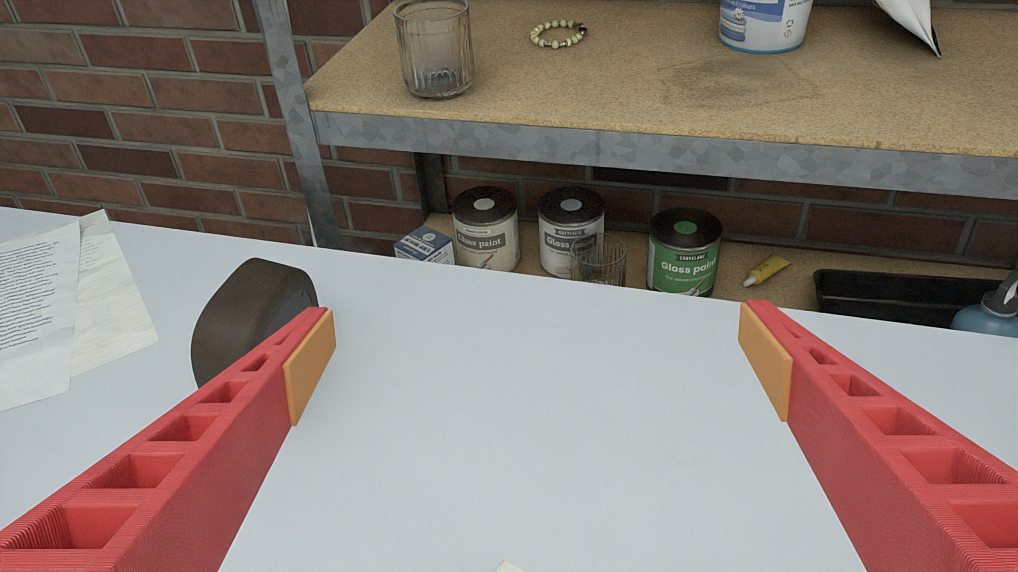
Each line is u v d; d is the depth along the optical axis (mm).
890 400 103
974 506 80
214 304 595
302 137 873
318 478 608
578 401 654
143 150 1458
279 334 135
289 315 632
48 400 696
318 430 647
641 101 797
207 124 1378
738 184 1168
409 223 1393
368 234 1441
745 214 1198
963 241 1133
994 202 1080
